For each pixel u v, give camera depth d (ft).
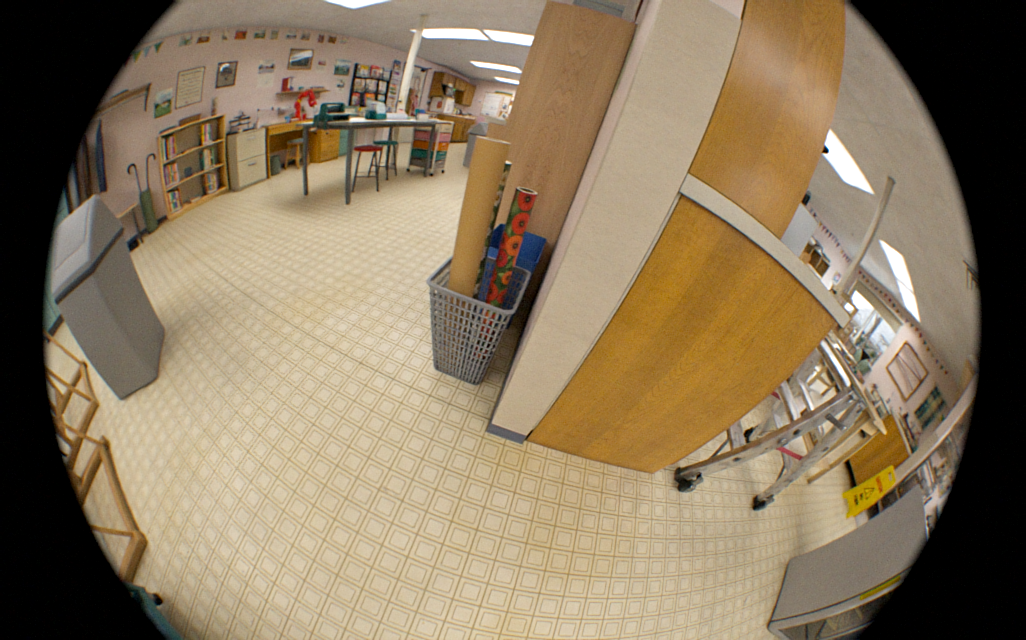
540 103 2.936
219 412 1.792
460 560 1.781
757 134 0.728
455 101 20.592
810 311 1.145
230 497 1.269
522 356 2.027
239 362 2.346
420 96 15.989
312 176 8.048
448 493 2.262
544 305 1.702
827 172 4.091
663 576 1.811
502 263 2.621
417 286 4.482
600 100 2.709
